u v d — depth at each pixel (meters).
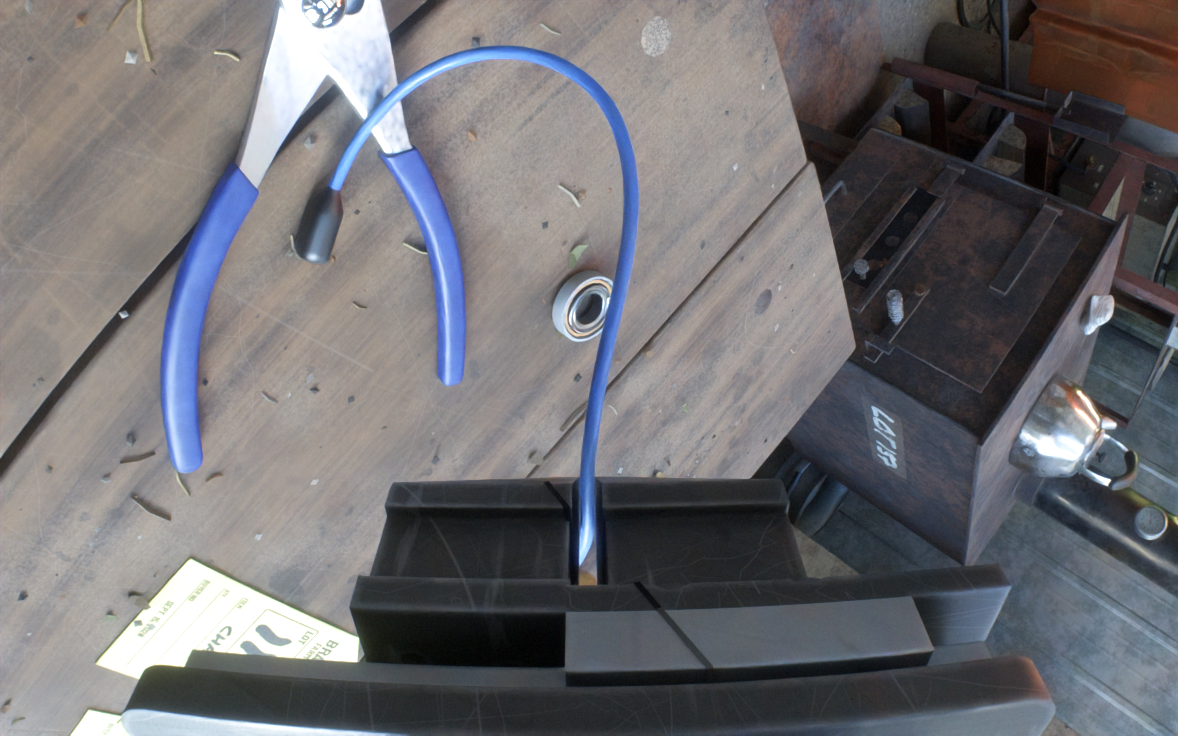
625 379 0.379
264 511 0.267
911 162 1.413
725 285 0.398
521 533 0.096
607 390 0.377
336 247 0.238
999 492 1.426
